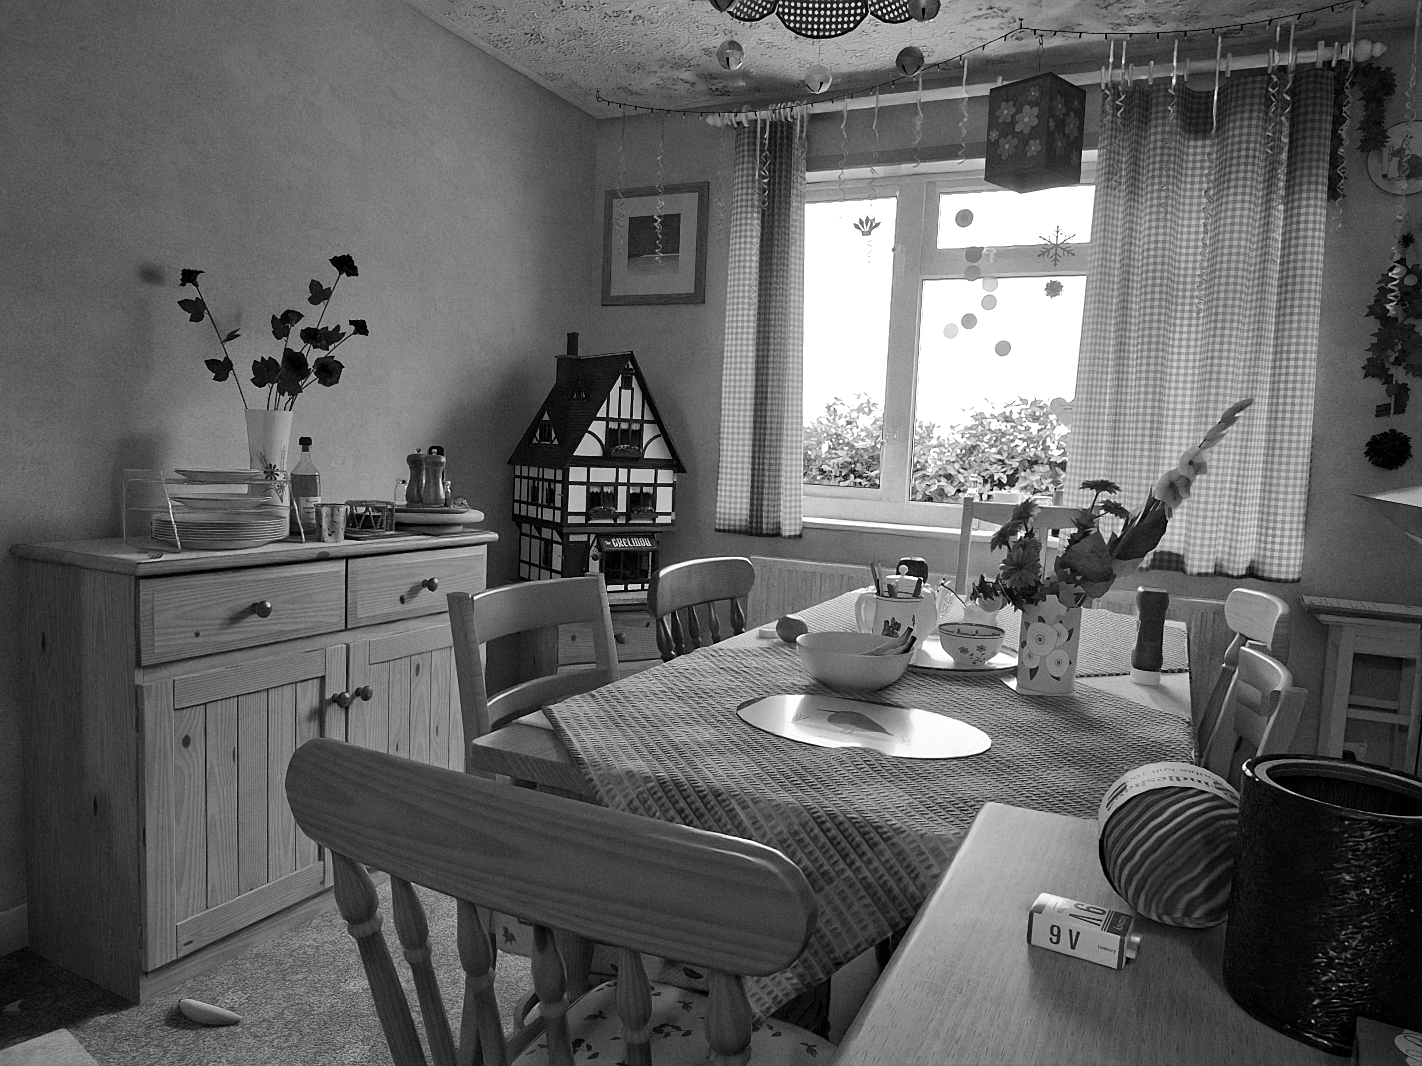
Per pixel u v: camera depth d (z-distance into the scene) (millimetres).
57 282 2015
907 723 1345
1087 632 2152
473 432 3267
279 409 2552
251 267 2438
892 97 3166
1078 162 2850
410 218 2922
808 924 617
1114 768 1194
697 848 632
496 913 1422
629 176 3732
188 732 1904
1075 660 1569
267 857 2099
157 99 2176
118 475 2171
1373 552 2745
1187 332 2889
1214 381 2779
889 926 962
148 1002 1878
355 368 2777
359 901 809
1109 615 2389
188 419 2316
